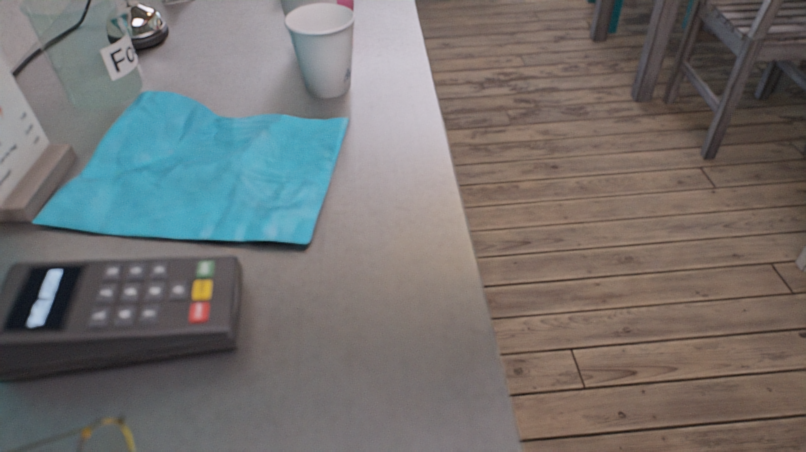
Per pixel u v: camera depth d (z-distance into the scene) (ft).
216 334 1.381
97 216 1.794
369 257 1.662
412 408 1.308
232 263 1.540
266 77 2.466
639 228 6.042
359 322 1.491
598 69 8.559
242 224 1.733
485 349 1.419
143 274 1.471
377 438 1.258
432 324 1.479
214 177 1.890
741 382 4.694
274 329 1.482
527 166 6.879
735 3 6.506
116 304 1.399
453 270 1.615
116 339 1.339
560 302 5.350
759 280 5.480
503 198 6.464
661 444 4.331
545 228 6.083
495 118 7.668
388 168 1.971
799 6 6.387
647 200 6.366
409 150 2.045
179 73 2.514
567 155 7.016
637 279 5.530
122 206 1.846
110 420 1.203
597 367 4.830
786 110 7.598
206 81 2.455
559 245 5.892
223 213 1.770
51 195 1.914
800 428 4.397
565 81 8.334
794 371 4.789
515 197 6.471
